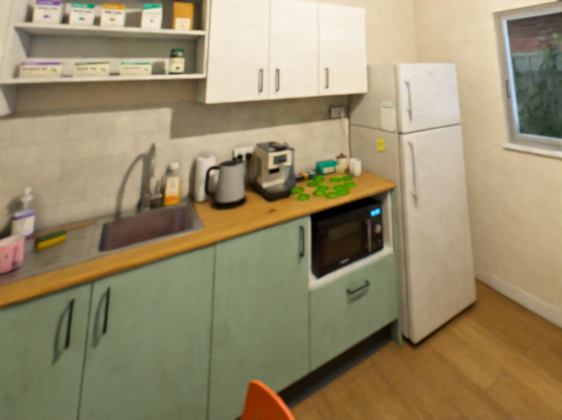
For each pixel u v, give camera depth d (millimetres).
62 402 1080
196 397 1285
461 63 2718
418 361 1753
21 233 1413
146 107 1819
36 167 1530
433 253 2004
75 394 1100
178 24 1830
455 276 2077
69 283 1123
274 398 765
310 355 1561
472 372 1680
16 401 1025
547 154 2079
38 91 1584
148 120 1814
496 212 2358
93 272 1165
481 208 2458
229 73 1805
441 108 2272
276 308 1510
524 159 2225
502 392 1572
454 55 2784
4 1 1339
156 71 1875
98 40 1746
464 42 2710
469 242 2204
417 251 1936
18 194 1482
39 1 1495
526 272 2153
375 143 2249
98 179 1650
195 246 1353
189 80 1974
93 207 1621
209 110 2002
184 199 1827
